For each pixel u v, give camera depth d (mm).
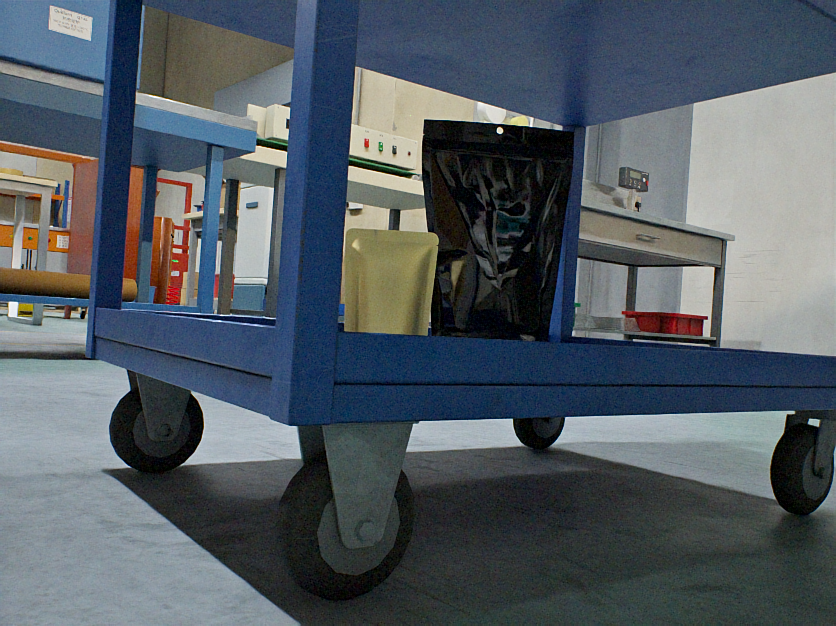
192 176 12381
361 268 801
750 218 5174
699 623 501
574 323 3705
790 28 798
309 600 496
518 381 533
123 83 821
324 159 436
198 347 557
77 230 6194
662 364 626
